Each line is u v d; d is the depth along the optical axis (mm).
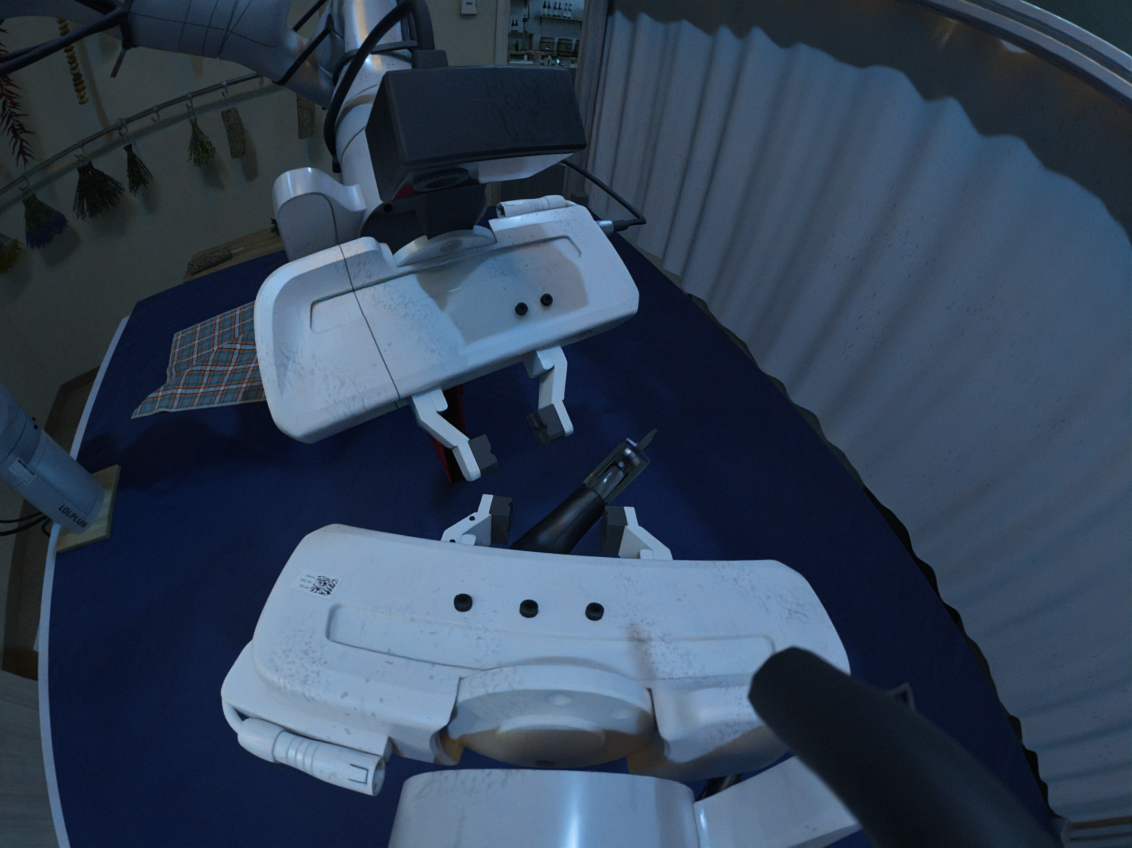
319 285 157
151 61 747
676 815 57
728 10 441
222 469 445
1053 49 104
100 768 168
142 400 494
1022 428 294
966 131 253
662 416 576
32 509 894
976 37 181
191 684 274
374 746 82
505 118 109
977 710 288
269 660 86
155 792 182
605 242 226
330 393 155
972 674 323
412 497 461
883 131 340
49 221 772
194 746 233
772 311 618
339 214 161
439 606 118
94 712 206
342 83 154
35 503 255
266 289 143
